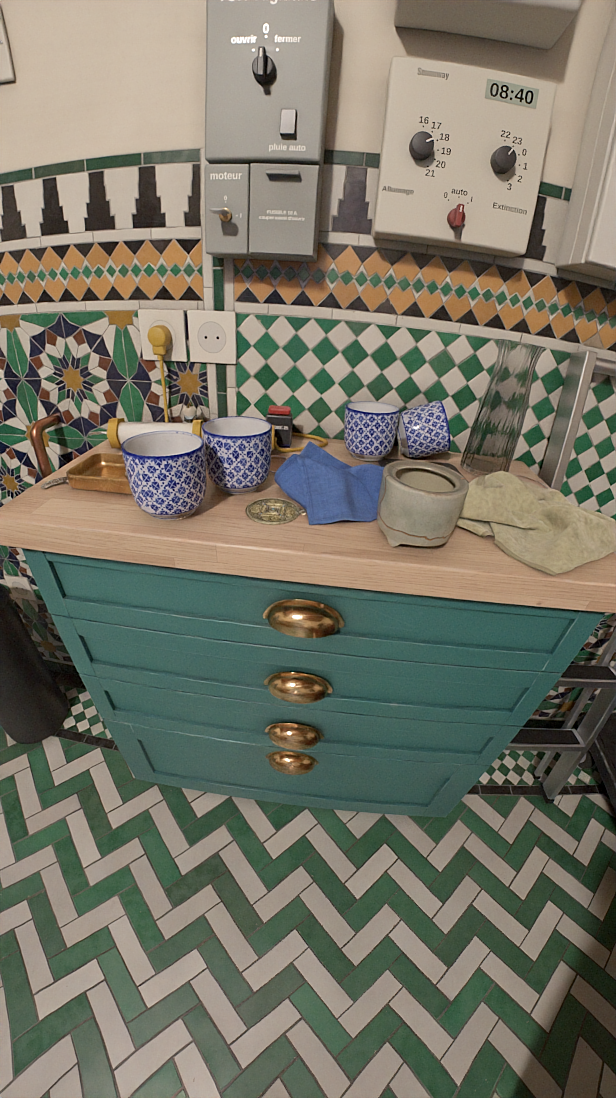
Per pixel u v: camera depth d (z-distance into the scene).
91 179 0.477
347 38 0.365
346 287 0.549
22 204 0.494
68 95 0.409
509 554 0.396
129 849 0.810
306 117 0.389
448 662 0.491
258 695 0.571
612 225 0.388
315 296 0.560
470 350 0.581
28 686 0.915
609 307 0.516
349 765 0.678
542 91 0.343
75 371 0.652
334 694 0.563
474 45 0.354
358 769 0.685
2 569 0.964
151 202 0.496
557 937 0.669
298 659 0.512
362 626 0.477
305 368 0.623
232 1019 0.547
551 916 0.711
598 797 0.961
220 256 0.516
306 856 0.841
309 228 0.461
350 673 0.532
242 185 0.440
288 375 0.632
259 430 0.483
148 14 0.356
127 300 0.579
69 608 0.501
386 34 0.358
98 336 0.614
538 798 0.970
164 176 0.476
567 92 0.368
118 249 0.535
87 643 0.555
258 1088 0.457
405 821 0.922
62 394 0.678
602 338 0.543
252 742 0.659
